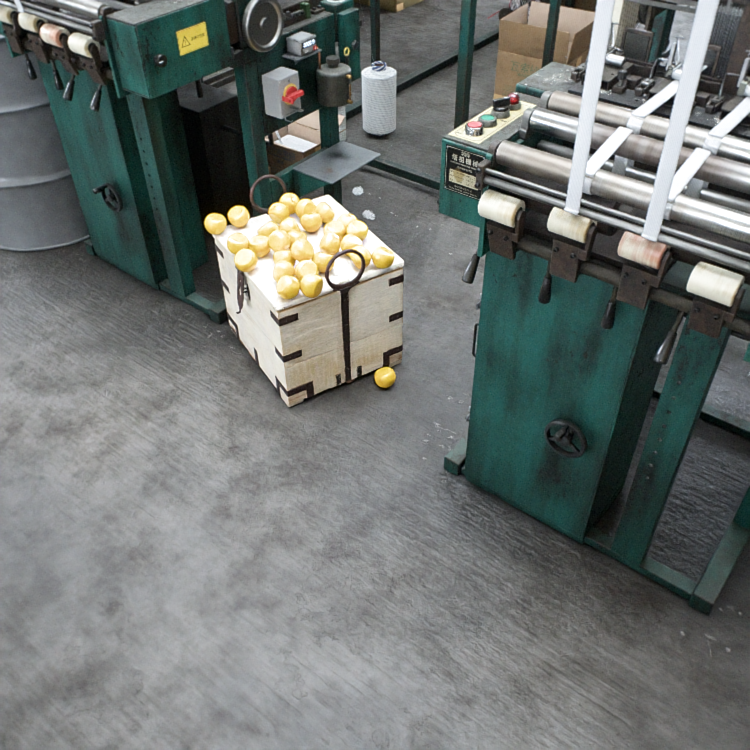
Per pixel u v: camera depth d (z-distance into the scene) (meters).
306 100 2.500
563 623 1.775
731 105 1.374
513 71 3.794
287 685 1.676
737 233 1.148
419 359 2.470
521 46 3.696
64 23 2.015
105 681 1.689
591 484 1.780
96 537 1.974
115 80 2.053
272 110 2.348
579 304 1.522
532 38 3.638
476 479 2.049
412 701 1.645
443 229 3.050
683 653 1.716
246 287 2.243
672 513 2.002
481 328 1.730
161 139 2.329
